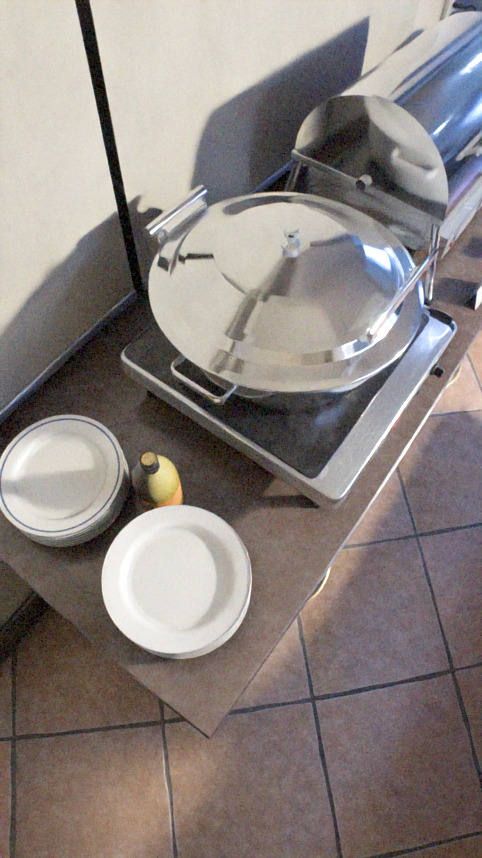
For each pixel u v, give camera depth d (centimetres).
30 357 96.8
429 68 96.6
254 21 94.4
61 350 103.6
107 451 91.7
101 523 87.8
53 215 82.6
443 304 121.3
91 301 103.2
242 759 143.4
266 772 141.9
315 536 93.4
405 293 72.6
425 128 89.6
